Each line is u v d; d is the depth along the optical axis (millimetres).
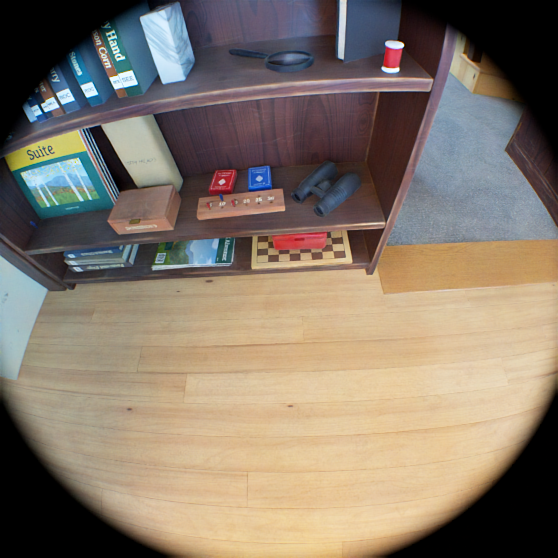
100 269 908
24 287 862
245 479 611
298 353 766
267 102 642
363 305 825
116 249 845
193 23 482
